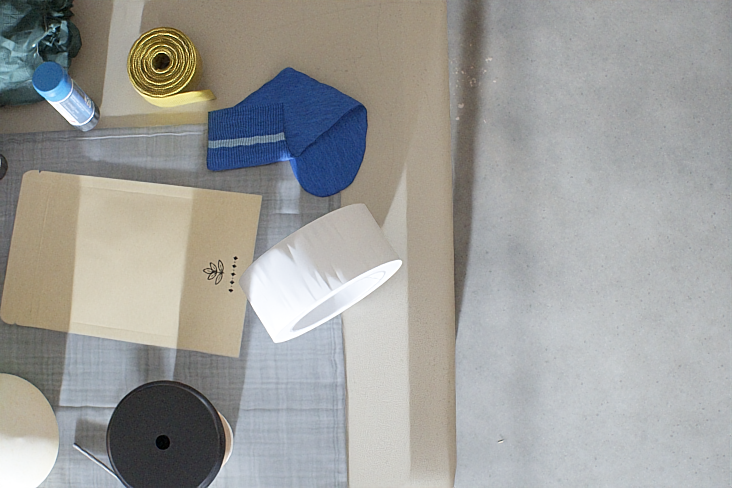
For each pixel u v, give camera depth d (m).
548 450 1.553
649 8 1.643
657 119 1.615
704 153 1.601
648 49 1.633
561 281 1.589
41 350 0.875
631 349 1.566
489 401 1.571
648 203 1.597
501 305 1.591
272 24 0.903
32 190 0.895
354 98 0.888
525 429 1.560
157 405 0.748
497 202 1.615
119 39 0.912
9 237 0.892
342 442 0.845
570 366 1.569
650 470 1.536
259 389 0.856
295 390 0.854
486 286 1.597
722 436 1.535
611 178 1.607
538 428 1.559
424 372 0.855
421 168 0.880
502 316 1.588
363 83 0.889
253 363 0.860
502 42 1.652
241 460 0.849
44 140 0.903
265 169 0.883
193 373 0.862
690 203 1.592
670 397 1.550
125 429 0.747
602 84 1.630
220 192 0.882
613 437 1.548
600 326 1.575
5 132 0.908
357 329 0.859
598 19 1.646
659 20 1.639
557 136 1.623
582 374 1.566
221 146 0.882
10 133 0.906
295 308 0.762
